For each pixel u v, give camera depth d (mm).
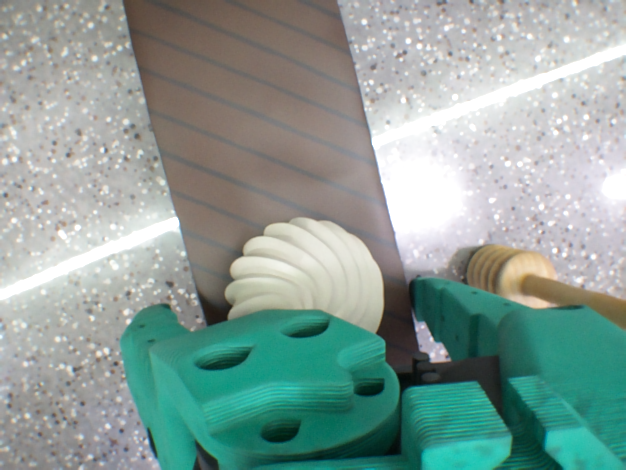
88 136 147
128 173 149
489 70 156
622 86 161
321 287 95
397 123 155
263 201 113
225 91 110
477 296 97
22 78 144
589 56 159
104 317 153
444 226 160
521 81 157
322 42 111
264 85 110
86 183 148
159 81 108
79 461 156
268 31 109
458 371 52
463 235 160
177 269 153
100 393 155
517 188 161
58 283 150
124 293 153
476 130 158
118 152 148
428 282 113
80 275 151
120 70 146
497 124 158
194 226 112
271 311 61
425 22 153
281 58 110
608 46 159
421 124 156
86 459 156
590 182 163
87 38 144
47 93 145
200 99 109
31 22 142
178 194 111
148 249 152
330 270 97
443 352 164
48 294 150
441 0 153
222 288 114
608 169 163
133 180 150
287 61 110
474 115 157
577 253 165
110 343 154
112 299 152
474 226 160
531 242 163
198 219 112
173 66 108
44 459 155
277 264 96
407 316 118
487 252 153
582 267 165
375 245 116
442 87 155
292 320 52
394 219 158
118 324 153
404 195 157
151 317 99
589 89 160
